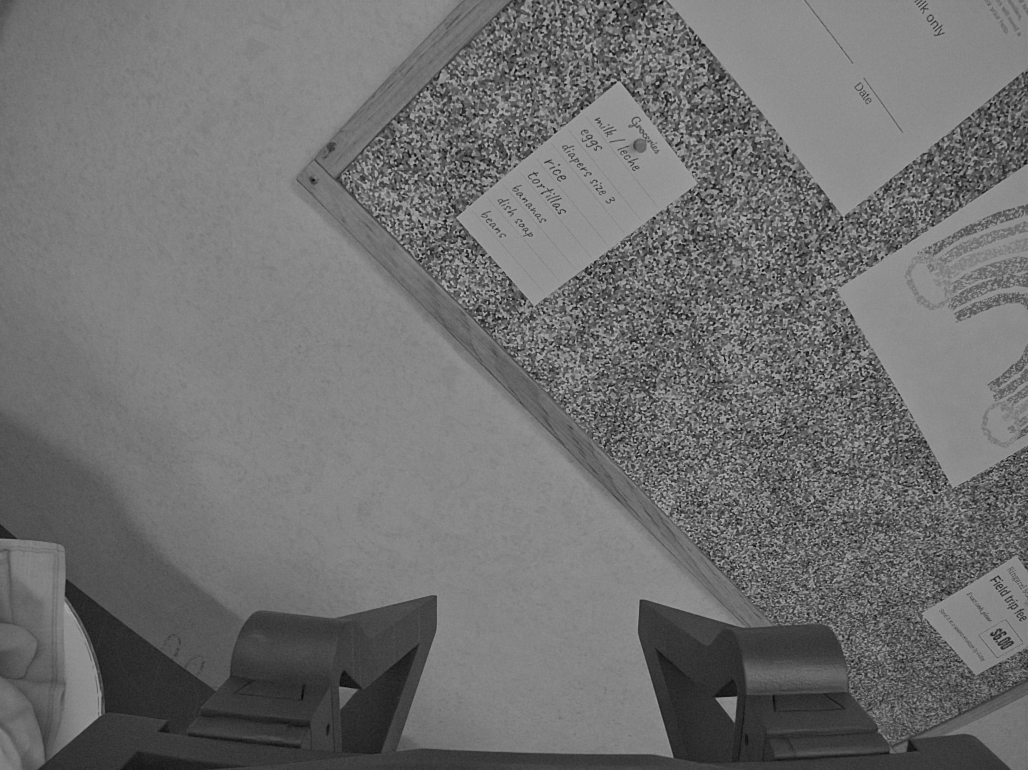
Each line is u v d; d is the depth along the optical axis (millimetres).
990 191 453
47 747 406
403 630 161
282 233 540
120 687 512
